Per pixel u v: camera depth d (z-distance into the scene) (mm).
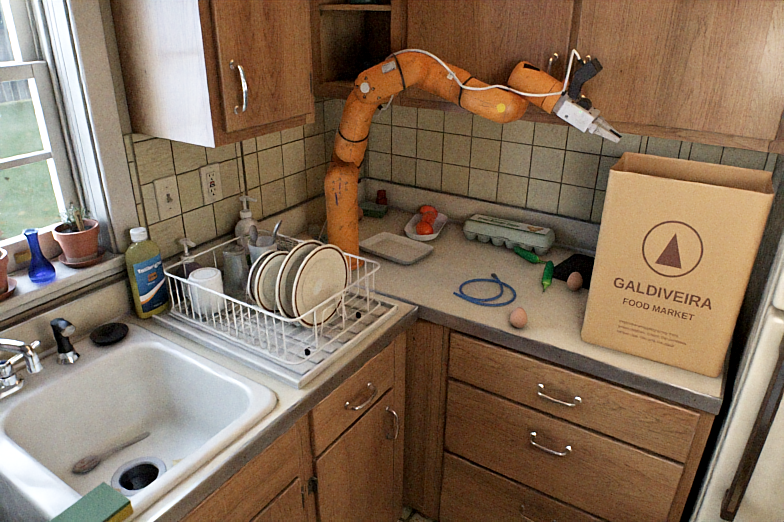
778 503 1069
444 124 1991
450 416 1637
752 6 1146
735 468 1094
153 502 917
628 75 1327
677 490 1333
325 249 1312
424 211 2048
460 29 1513
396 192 2197
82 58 1218
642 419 1301
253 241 1580
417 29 1582
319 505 1367
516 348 1403
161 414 1381
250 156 1723
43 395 1160
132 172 1396
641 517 1397
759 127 1216
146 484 1308
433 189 2112
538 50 1421
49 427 1182
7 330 1212
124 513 868
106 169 1330
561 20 1365
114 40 1285
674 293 1212
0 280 1187
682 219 1149
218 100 1205
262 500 1156
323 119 1971
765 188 1206
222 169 1640
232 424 1077
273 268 1378
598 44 1338
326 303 1376
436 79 1412
